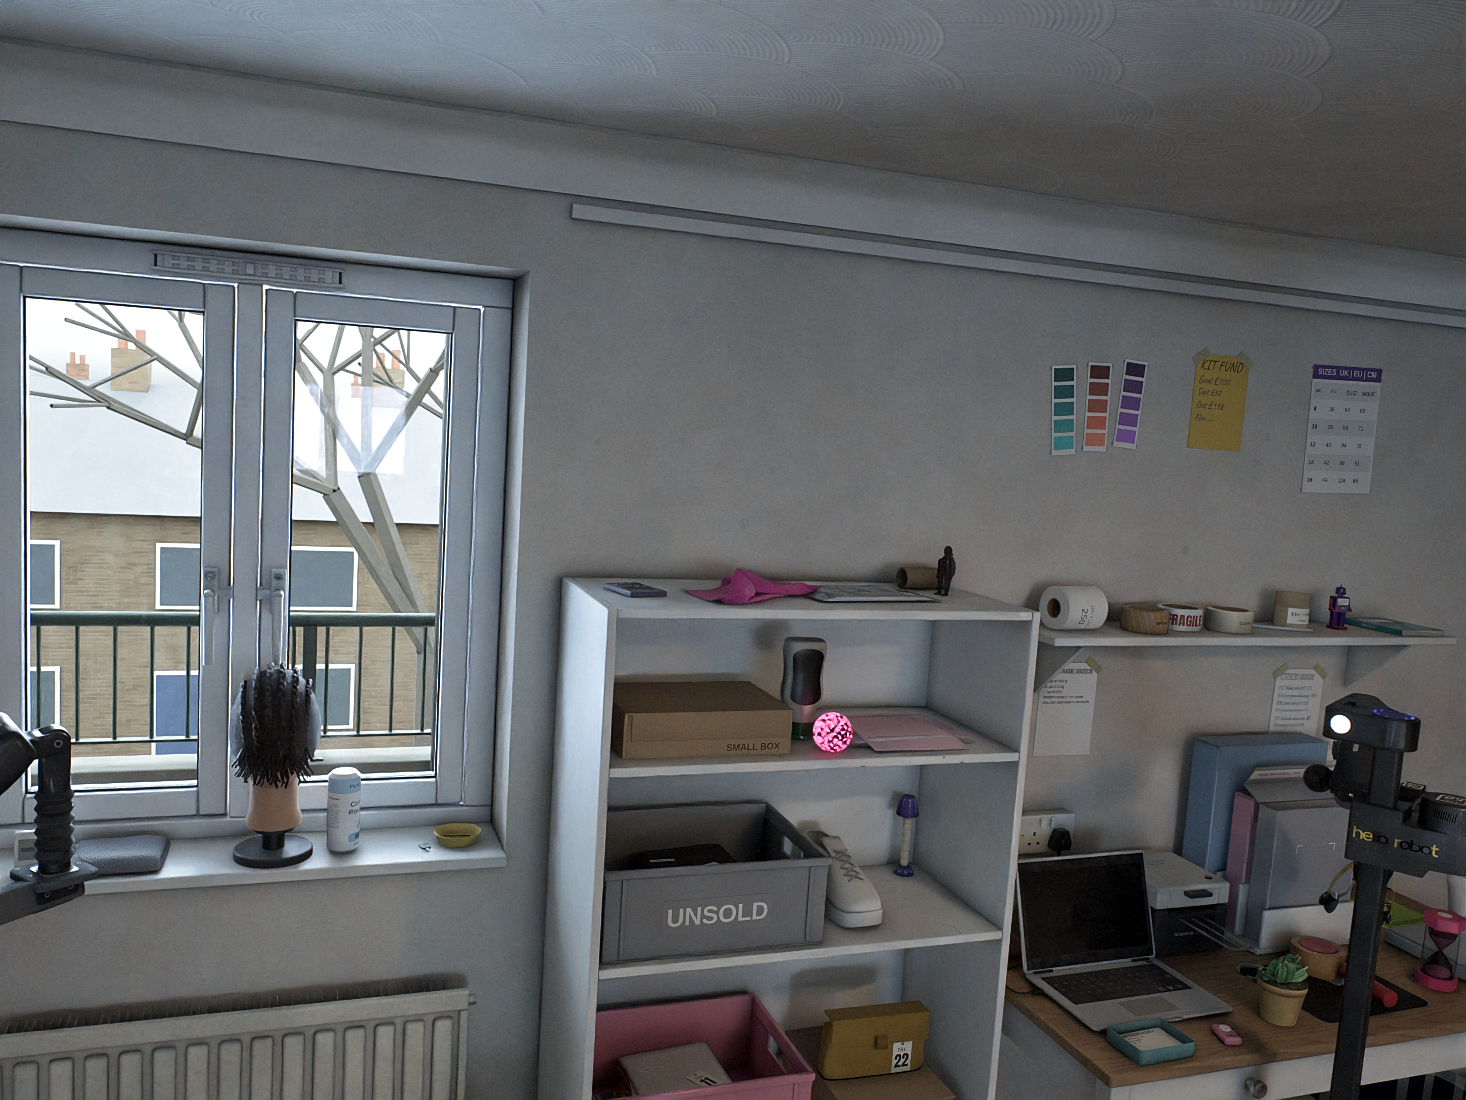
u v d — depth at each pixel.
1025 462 2.522
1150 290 2.573
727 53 1.586
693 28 1.495
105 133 1.867
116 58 1.778
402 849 2.218
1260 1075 2.174
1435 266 2.765
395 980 2.203
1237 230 2.530
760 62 1.616
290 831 2.270
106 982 2.033
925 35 1.465
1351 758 2.014
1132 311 2.564
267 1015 2.034
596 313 2.171
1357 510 2.854
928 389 2.421
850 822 2.466
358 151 1.990
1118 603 2.651
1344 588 2.739
